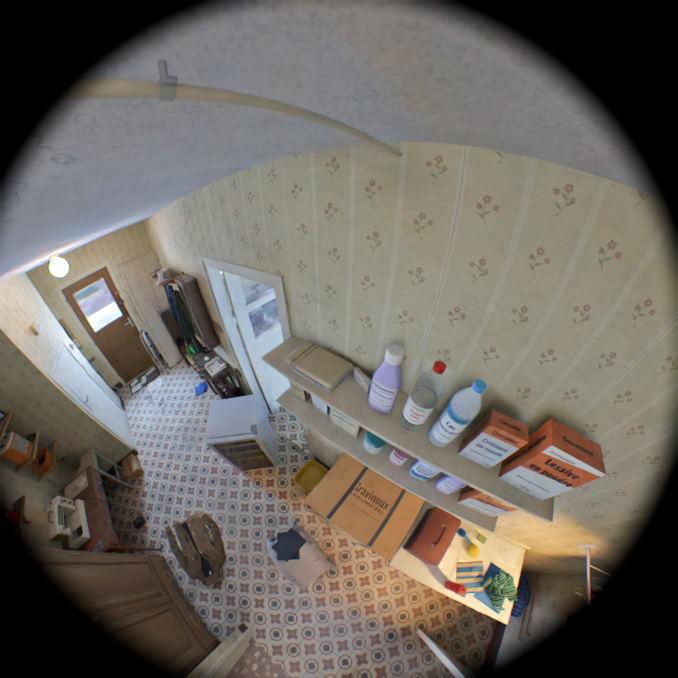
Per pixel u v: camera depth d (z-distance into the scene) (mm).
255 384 2233
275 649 668
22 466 585
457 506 618
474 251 357
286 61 80
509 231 285
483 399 517
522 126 114
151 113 100
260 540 1457
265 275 868
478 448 458
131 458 1788
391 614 894
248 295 4612
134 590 570
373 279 566
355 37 57
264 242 766
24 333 780
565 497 399
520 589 716
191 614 724
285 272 786
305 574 987
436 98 121
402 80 102
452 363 536
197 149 257
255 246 816
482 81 74
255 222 732
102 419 1583
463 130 183
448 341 513
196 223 1064
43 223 223
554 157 145
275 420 2573
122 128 101
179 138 184
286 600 1019
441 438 519
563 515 422
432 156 294
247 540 1440
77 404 1225
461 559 745
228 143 272
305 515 1689
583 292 228
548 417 381
